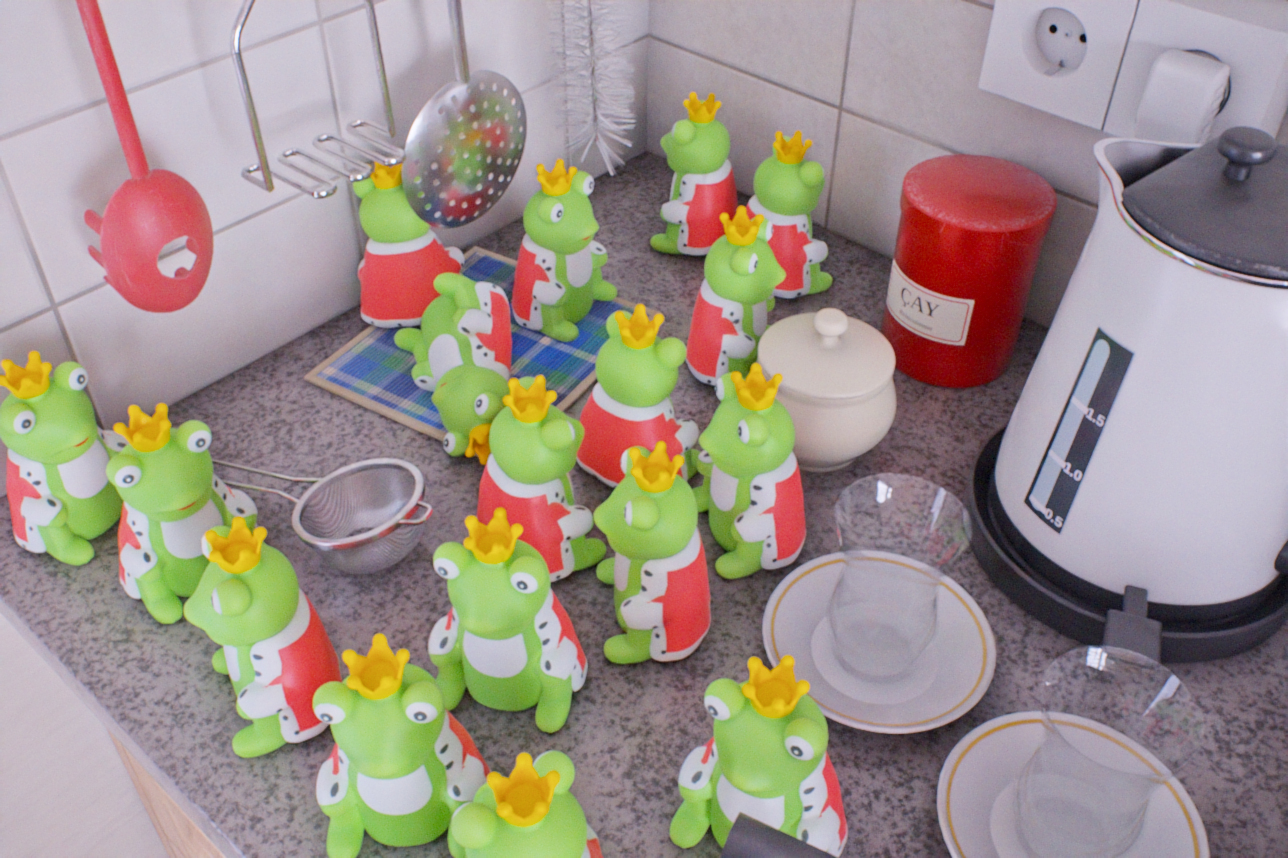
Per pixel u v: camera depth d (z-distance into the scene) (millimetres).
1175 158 587
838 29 821
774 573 658
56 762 831
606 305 838
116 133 648
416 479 649
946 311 740
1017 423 640
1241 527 572
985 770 554
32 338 665
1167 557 584
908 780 562
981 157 760
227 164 709
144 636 621
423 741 486
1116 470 574
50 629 624
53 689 800
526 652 560
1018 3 678
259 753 565
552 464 609
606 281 865
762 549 644
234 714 586
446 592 645
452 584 542
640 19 928
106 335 699
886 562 642
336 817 523
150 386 739
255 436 737
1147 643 572
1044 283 811
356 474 713
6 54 587
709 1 885
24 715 791
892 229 875
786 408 681
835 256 893
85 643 618
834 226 911
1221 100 646
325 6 710
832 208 903
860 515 692
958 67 774
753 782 475
